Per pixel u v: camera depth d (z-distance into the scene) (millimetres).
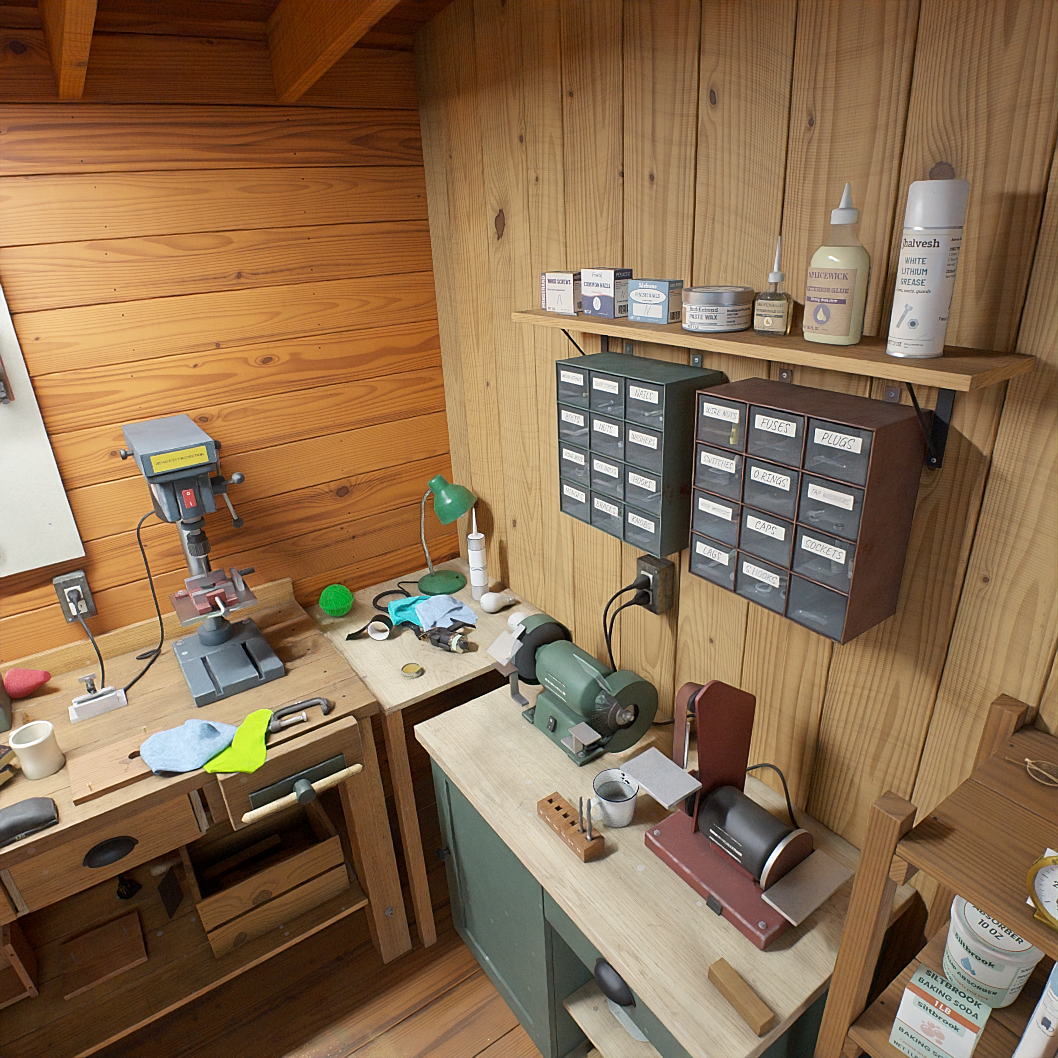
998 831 806
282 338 1849
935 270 816
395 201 1906
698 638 1515
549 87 1432
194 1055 1744
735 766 1316
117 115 1497
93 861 1359
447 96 1739
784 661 1329
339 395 1987
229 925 1709
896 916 1183
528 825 1389
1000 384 894
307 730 1539
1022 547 925
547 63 1417
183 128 1576
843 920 1162
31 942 1769
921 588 1061
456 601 2048
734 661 1442
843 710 1244
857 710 1219
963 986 967
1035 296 835
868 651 1169
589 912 1204
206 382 1775
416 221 1958
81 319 1579
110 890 1914
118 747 1477
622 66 1264
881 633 1140
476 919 1796
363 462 2093
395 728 1686
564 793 1462
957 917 960
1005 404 896
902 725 1151
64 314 1557
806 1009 1062
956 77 837
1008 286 856
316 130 1737
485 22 1541
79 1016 1589
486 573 2085
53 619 1737
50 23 1245
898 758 1174
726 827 1200
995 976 923
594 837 1311
